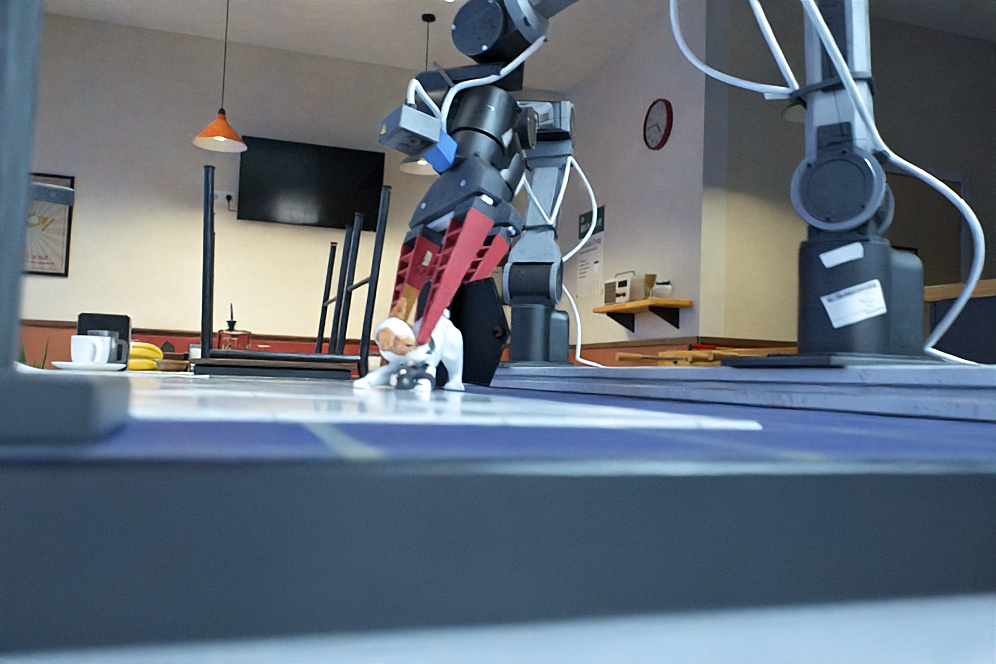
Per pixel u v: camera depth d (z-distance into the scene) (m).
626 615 0.155
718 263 4.438
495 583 0.148
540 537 0.151
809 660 0.179
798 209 0.601
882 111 4.843
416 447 0.165
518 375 1.138
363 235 5.796
